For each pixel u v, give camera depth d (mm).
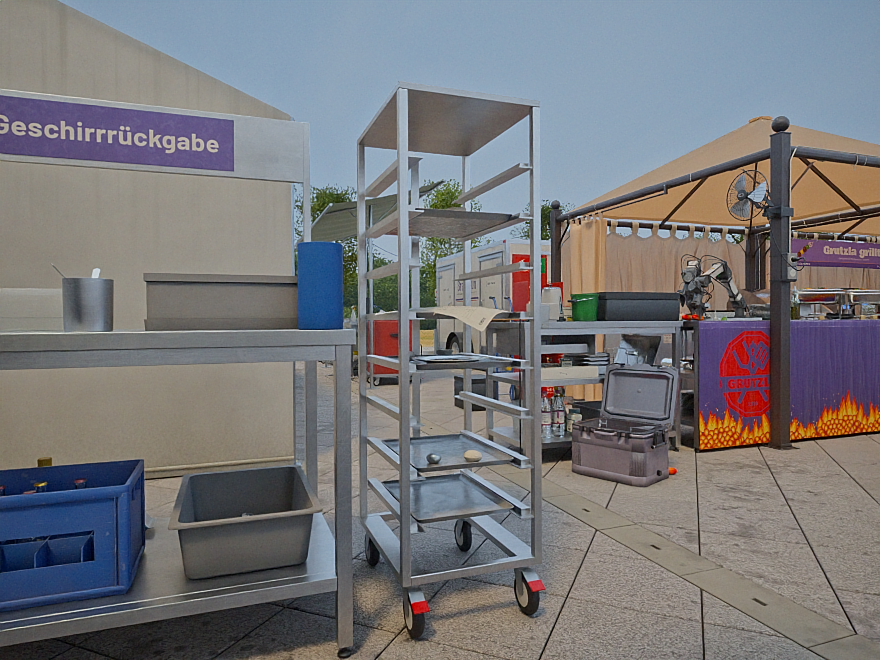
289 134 2093
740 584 1939
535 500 1738
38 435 3073
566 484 3132
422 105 1711
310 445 2116
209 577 1510
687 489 3024
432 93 1621
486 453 1913
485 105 1714
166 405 3278
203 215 3338
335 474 1531
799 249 8017
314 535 1813
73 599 1392
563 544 2297
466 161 2228
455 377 5973
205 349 1404
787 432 3971
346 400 1520
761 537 2355
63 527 1383
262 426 3469
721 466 3493
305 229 2114
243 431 3431
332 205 7079
